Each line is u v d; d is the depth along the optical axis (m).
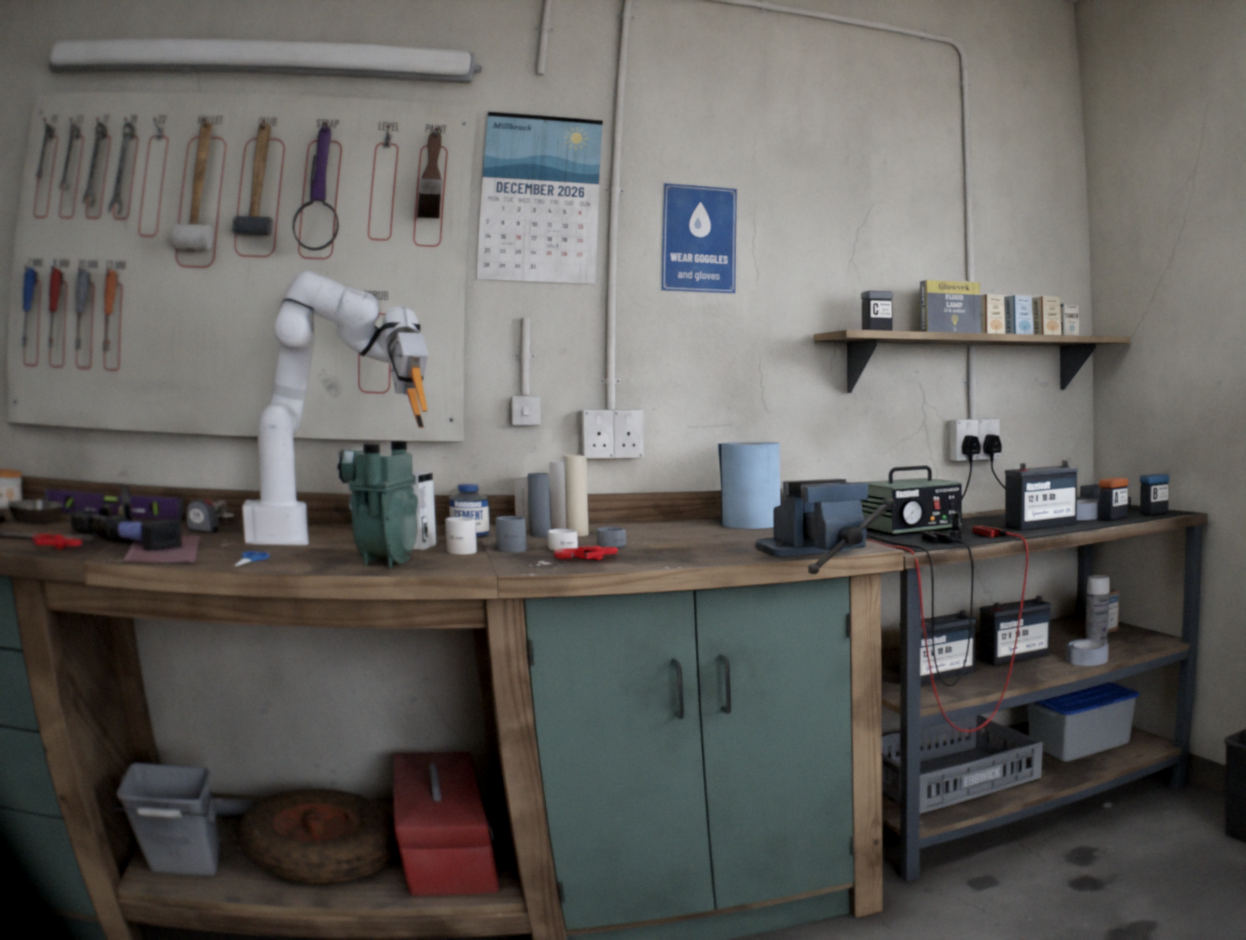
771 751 1.694
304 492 1.818
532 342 2.128
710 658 1.656
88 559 1.100
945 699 2.044
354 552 1.527
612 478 2.195
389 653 1.881
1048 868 1.949
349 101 1.908
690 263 2.330
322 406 1.839
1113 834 2.105
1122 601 2.739
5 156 1.449
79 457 1.533
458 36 2.076
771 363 2.419
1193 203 2.556
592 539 1.891
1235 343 2.403
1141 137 2.751
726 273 2.375
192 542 1.386
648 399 2.256
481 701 1.917
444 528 1.908
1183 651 2.378
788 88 2.501
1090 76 2.965
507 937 1.516
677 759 1.602
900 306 2.614
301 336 1.598
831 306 2.513
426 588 1.387
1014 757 2.206
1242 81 2.379
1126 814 2.221
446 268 2.008
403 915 1.311
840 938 1.651
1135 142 2.775
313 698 1.769
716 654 1.663
